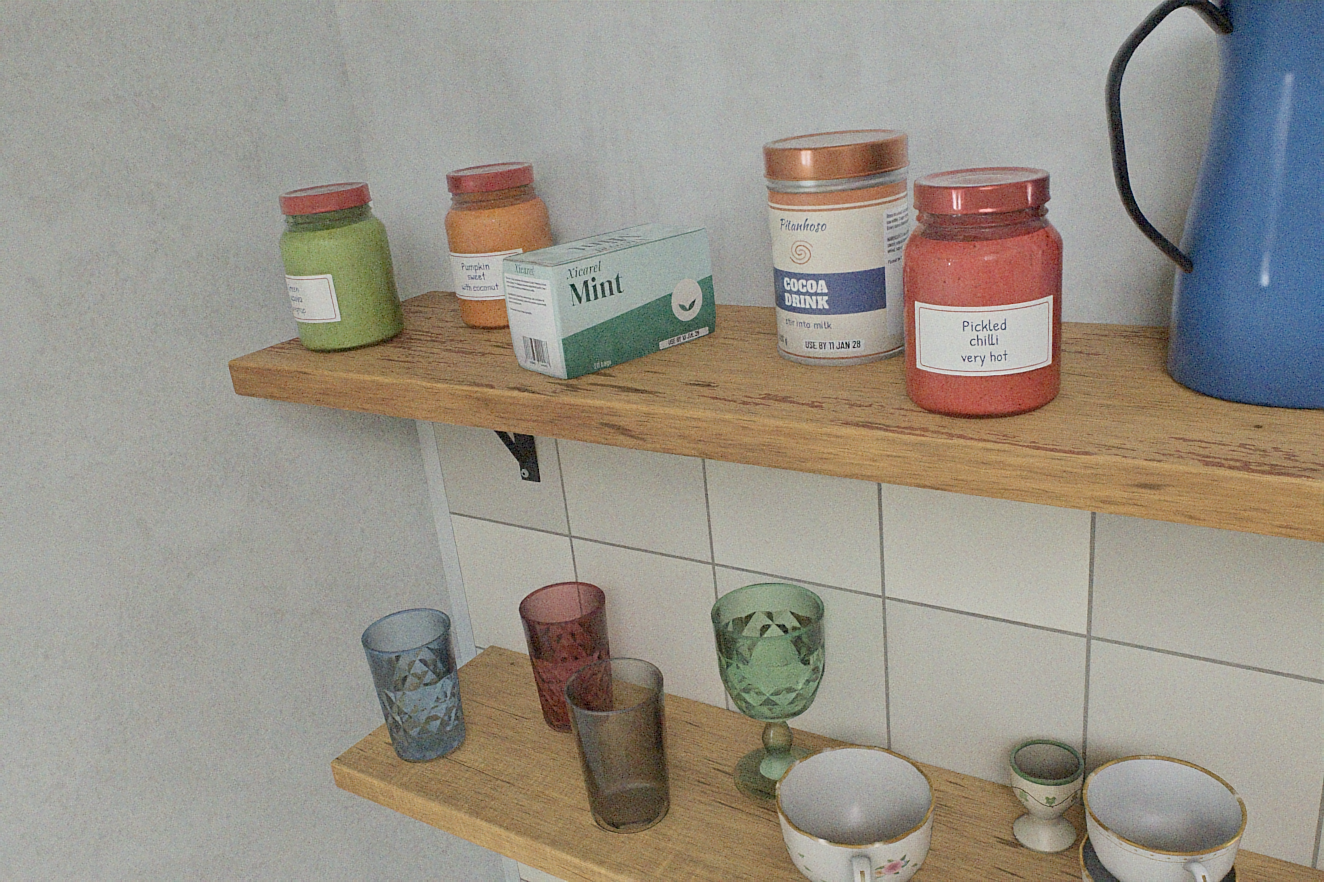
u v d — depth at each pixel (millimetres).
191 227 851
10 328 747
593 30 808
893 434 544
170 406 853
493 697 1022
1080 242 675
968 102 682
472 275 810
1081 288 684
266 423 929
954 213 519
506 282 701
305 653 990
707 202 808
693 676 978
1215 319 529
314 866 1027
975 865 761
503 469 1016
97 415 805
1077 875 742
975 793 830
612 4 792
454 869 1192
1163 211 643
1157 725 753
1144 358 610
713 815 838
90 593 816
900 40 691
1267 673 698
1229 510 467
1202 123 616
